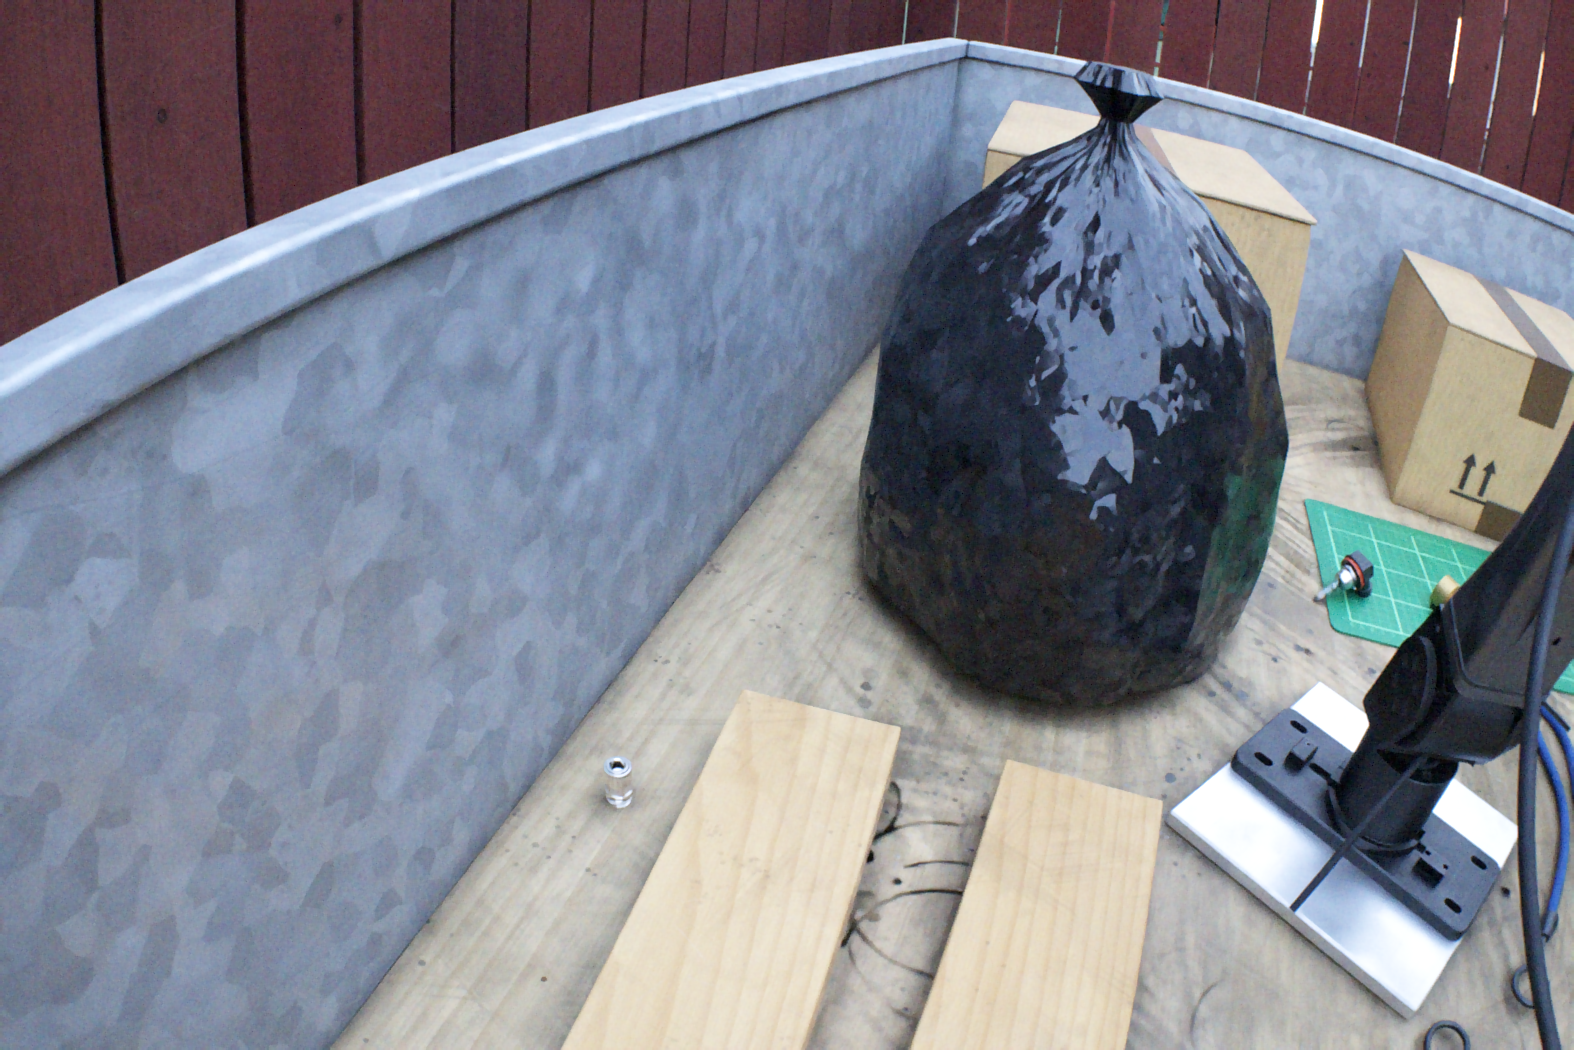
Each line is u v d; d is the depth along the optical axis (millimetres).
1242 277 547
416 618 376
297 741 315
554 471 460
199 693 264
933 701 589
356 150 678
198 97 503
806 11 1486
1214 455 508
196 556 254
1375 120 1781
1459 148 1718
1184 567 531
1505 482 784
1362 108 1782
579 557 507
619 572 561
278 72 563
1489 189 956
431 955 408
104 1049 225
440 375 354
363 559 335
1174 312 498
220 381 248
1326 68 1774
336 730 337
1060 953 392
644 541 586
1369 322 1117
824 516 760
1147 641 544
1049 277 526
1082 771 542
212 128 524
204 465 250
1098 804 470
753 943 393
